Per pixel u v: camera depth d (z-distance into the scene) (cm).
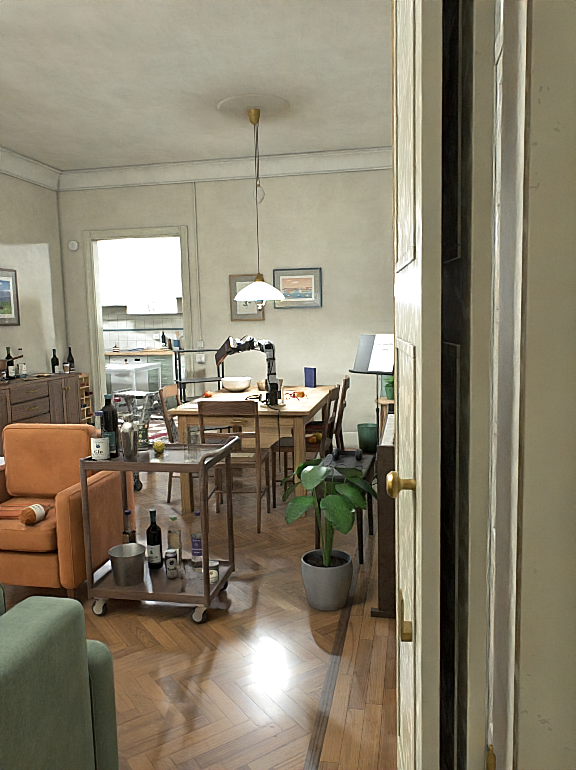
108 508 319.8
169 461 287.0
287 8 321.4
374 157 605.1
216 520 427.0
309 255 635.0
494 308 179.9
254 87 431.3
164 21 332.2
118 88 427.0
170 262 920.6
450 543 64.1
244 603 302.6
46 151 581.1
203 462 271.3
